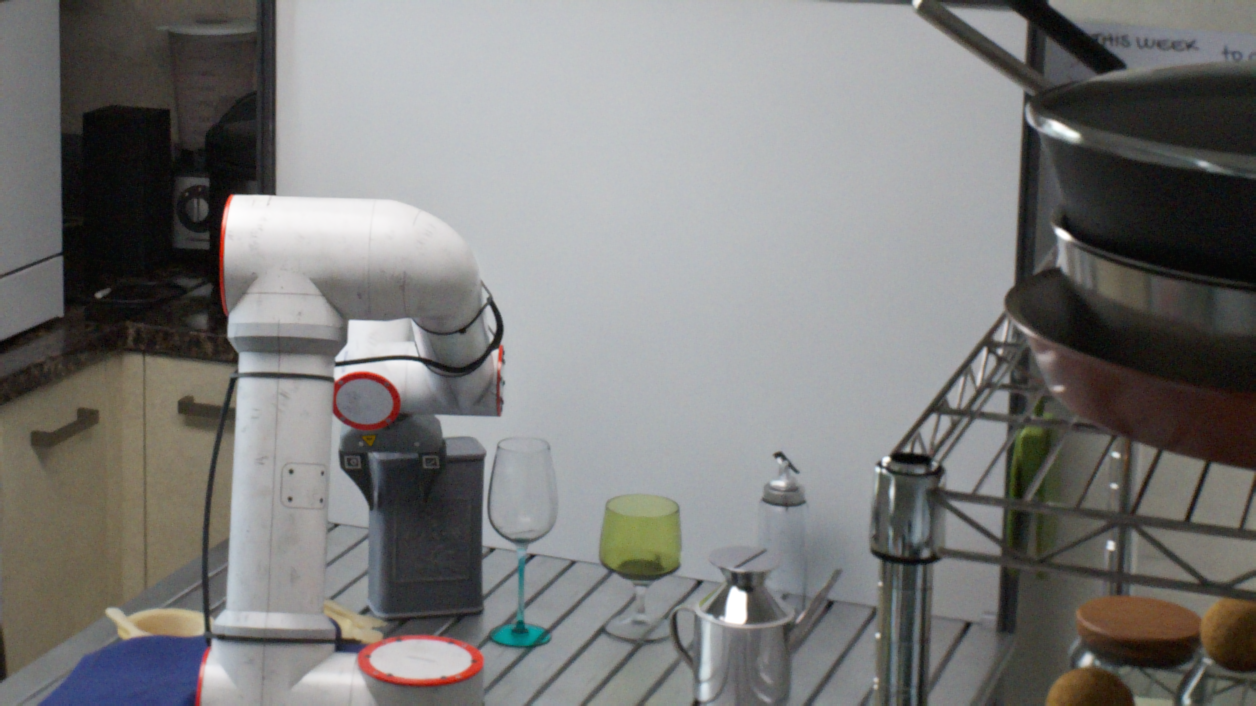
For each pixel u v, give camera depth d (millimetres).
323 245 2344
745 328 3091
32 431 3551
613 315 3160
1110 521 1118
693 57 3069
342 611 2993
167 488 3779
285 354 2342
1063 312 1367
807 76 3014
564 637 2966
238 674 2287
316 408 2346
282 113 3310
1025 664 3132
